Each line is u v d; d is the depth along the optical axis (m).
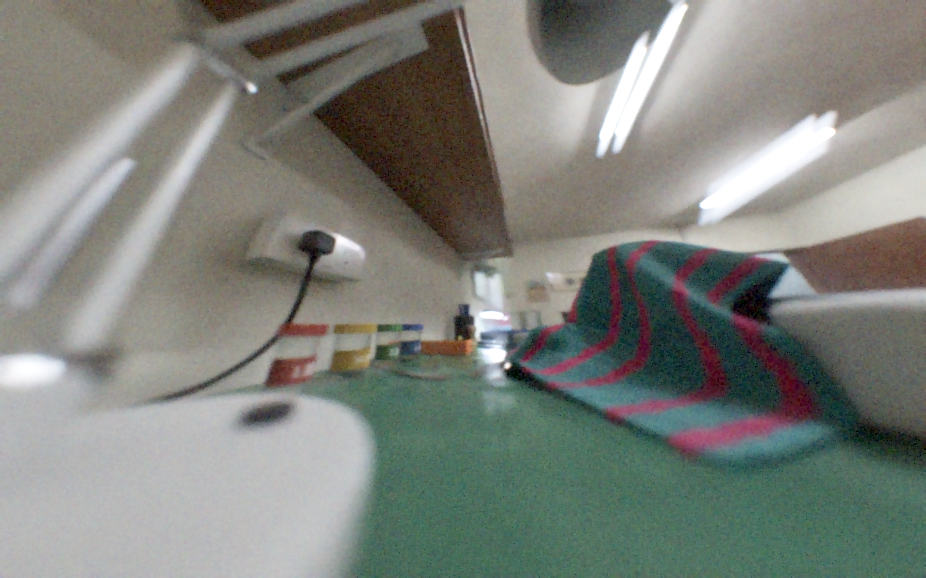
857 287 2.327
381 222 0.414
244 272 0.195
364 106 0.289
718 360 0.130
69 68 0.130
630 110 1.491
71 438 0.060
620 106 1.484
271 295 0.213
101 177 0.075
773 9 1.056
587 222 3.257
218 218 0.184
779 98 1.482
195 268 0.166
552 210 2.893
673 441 0.077
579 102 1.484
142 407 0.089
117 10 0.151
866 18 1.094
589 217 3.103
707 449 0.071
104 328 0.127
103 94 0.140
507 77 1.326
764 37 1.160
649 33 0.163
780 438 0.076
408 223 0.522
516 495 0.057
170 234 0.157
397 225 0.470
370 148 0.358
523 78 1.333
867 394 0.086
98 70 0.140
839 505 0.052
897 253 2.054
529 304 3.547
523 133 1.718
